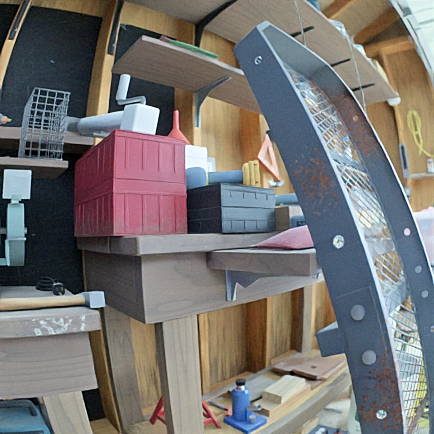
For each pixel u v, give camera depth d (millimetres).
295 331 1774
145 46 832
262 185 1470
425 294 725
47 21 897
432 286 718
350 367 434
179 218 696
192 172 772
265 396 1013
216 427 877
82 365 515
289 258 520
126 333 912
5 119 654
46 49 913
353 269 448
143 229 633
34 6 842
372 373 398
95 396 976
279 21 1203
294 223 759
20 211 584
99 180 661
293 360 1372
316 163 502
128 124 638
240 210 716
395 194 827
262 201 771
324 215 491
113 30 964
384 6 2090
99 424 928
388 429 353
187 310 646
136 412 891
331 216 481
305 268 495
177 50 877
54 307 527
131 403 885
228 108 1540
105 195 624
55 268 947
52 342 481
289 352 1746
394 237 824
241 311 1516
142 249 555
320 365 1230
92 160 709
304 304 1557
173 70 1012
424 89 2059
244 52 627
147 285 588
